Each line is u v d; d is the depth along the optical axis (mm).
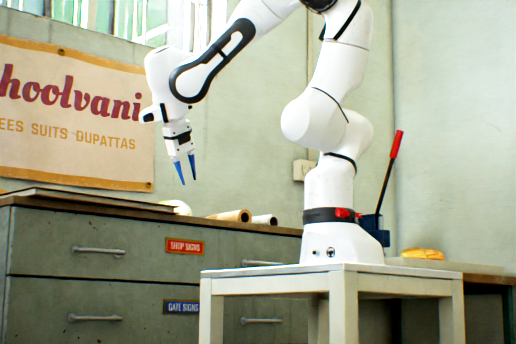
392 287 1632
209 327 1816
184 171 2892
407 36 3738
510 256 3184
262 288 1706
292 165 3253
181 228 2041
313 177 1835
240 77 3133
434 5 3643
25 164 2473
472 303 3284
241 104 3117
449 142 3479
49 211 1808
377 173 3595
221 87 3062
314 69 3418
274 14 1951
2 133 2443
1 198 1796
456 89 3489
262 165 3145
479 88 3401
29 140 2494
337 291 1545
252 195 3089
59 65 2610
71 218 1842
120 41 2788
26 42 2543
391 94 3740
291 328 2240
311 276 1604
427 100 3599
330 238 1764
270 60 3254
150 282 2077
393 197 3646
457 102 3476
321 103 1817
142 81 2817
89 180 2612
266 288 1697
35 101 2535
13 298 1725
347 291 1539
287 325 2232
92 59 2693
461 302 1779
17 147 2463
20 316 1730
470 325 3277
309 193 1837
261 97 3192
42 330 1758
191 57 2040
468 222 3351
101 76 2703
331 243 1760
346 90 1838
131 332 1904
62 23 2648
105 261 1884
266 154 3167
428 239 3492
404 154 3656
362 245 1734
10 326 1712
